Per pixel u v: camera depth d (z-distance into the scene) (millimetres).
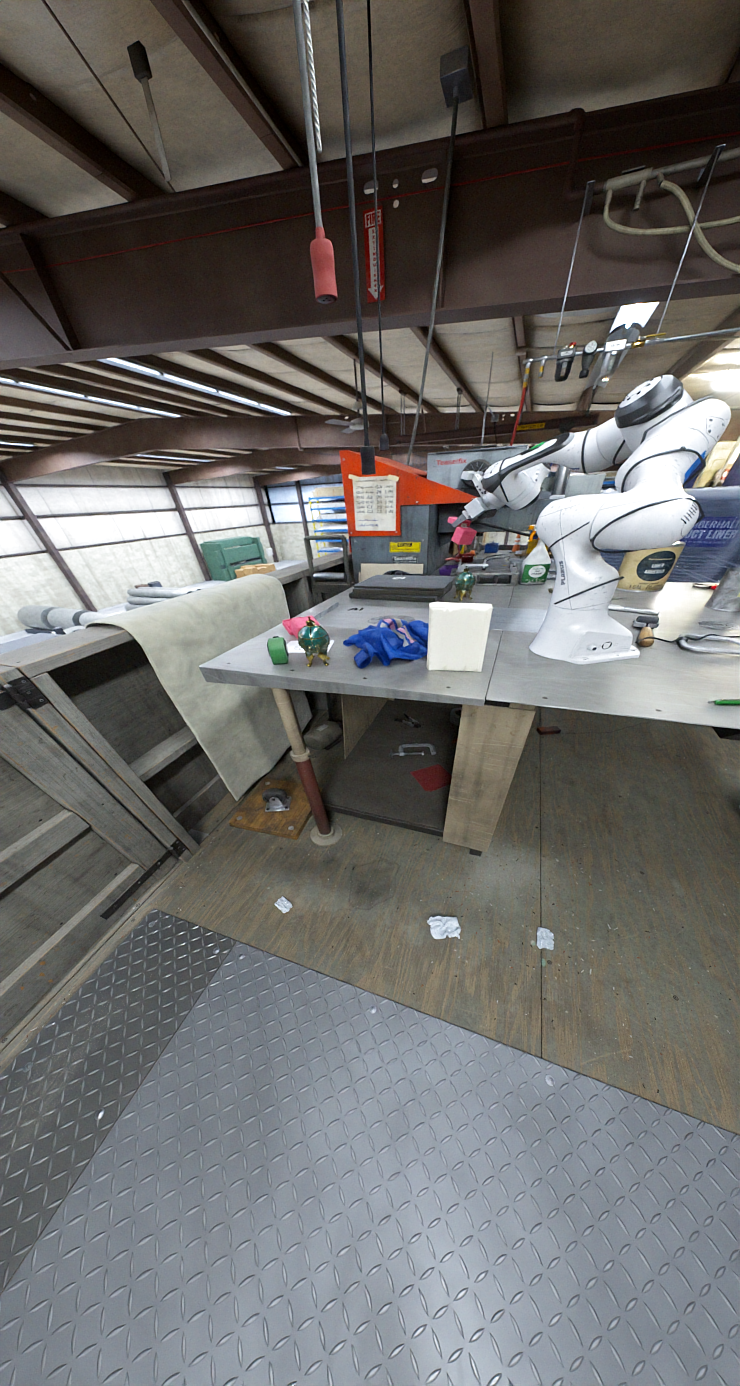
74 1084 834
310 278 2097
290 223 1977
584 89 1483
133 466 15785
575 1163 705
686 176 1544
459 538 1297
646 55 1364
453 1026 895
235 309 2292
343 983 985
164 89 1572
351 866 1303
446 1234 644
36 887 914
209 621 1162
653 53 1358
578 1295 590
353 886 1235
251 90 1436
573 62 1399
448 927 1102
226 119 1700
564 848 1329
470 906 1157
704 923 1082
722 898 1145
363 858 1329
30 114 1577
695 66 1411
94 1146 751
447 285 1955
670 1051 841
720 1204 658
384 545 1875
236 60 1467
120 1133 765
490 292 1926
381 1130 753
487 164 1670
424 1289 600
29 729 802
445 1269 615
